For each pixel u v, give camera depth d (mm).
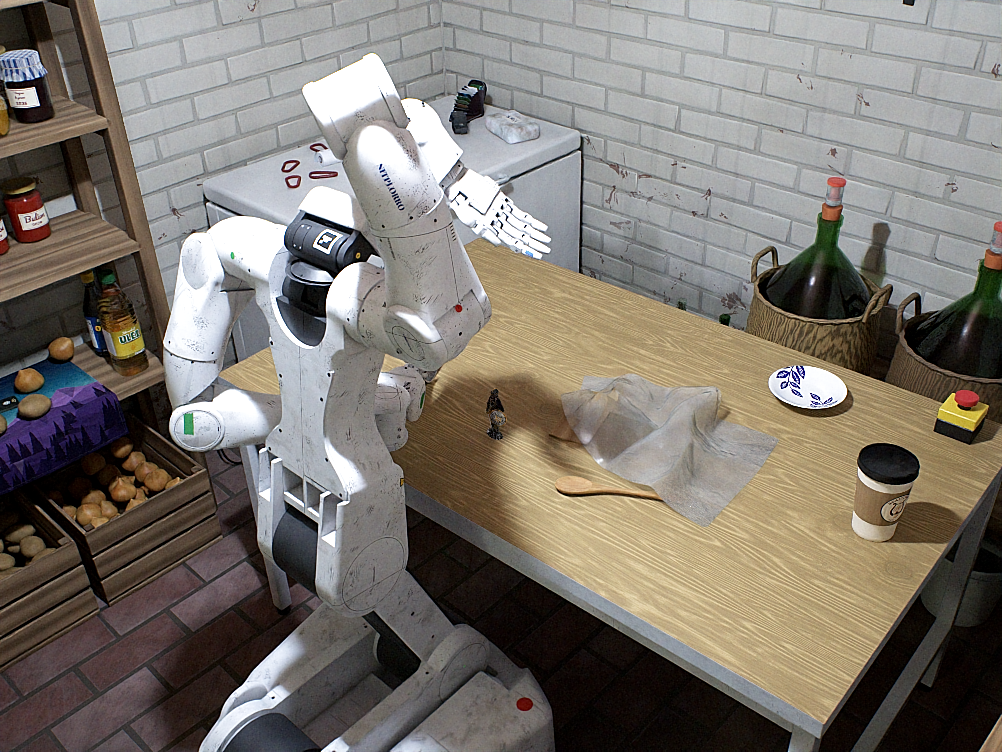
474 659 1846
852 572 1568
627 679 2294
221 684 2314
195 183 2741
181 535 2616
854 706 2213
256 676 1856
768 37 2423
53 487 2725
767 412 1933
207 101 2676
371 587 1526
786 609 1508
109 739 2196
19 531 2545
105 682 2328
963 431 1825
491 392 1840
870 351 2285
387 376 1715
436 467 1818
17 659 2377
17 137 2073
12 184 2290
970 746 2121
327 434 1401
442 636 1798
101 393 2443
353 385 1381
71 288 2587
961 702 2216
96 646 2419
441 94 3299
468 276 1165
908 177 2325
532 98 3047
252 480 2242
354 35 2951
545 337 2190
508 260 2507
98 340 2553
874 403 1948
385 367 2106
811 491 1734
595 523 1680
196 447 1569
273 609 2505
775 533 1648
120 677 2340
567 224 3029
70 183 2484
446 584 2562
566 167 2921
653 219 2917
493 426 1894
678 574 1575
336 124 1055
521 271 2455
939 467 1779
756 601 1523
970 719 2178
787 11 2358
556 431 1892
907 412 1920
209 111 2691
